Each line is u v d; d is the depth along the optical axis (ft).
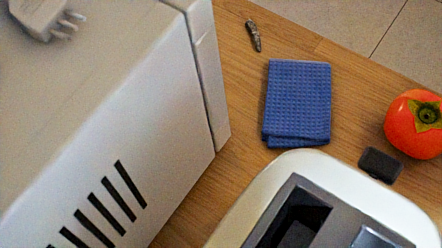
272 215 1.268
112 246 1.575
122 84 1.183
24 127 1.146
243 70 2.220
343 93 2.125
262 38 2.289
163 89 1.357
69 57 1.225
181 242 1.895
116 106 1.201
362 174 1.304
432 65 5.367
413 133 1.842
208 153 1.902
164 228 1.926
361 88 2.128
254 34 2.270
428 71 5.338
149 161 1.503
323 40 2.256
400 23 5.650
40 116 1.156
